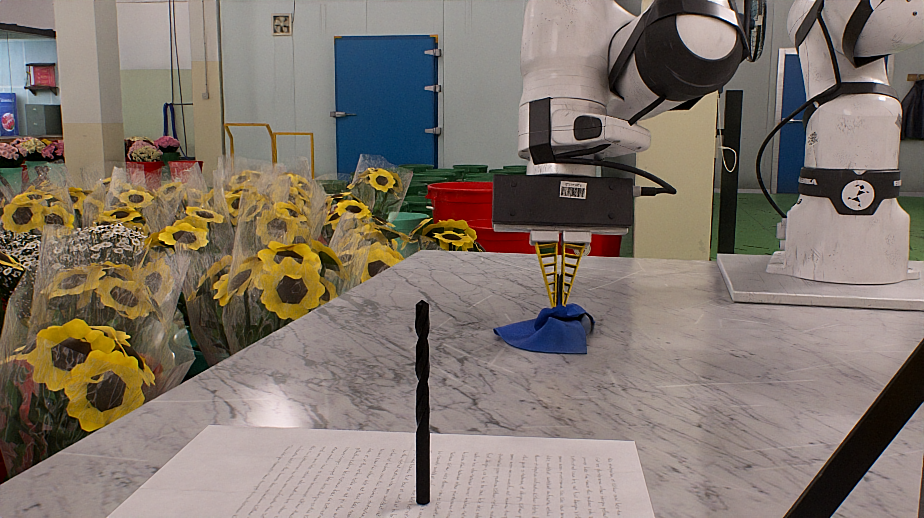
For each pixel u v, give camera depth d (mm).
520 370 743
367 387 694
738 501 491
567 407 648
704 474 528
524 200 828
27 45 19610
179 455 552
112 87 11384
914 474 529
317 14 12481
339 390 686
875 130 1047
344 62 12404
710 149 4931
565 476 523
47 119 19216
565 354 794
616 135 779
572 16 828
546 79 829
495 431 598
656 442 579
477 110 12270
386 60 12287
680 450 566
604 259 1328
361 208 2799
